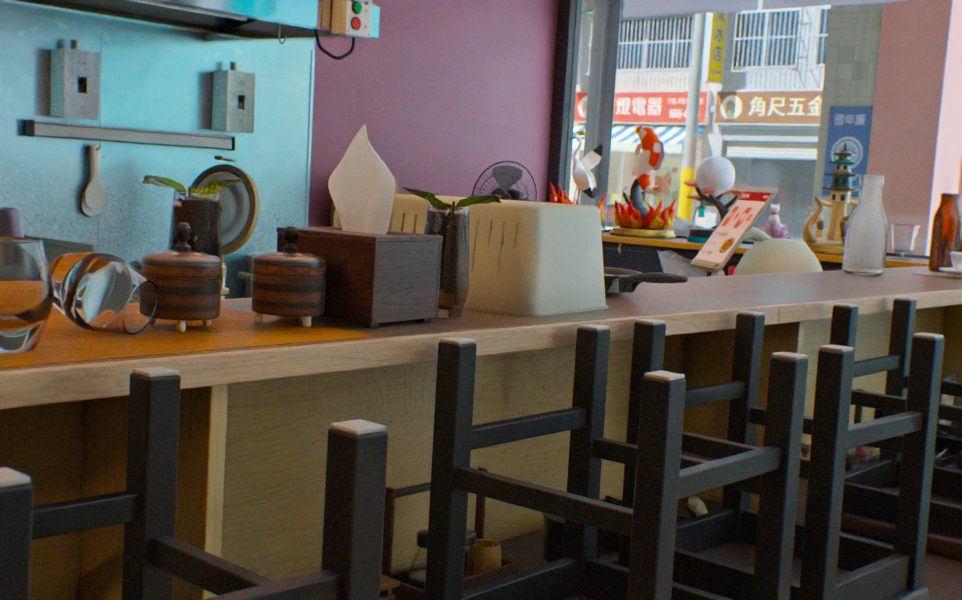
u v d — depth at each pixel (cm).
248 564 164.9
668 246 445.2
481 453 198.6
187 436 131.2
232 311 160.0
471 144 477.6
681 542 188.9
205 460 129.3
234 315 155.9
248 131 387.8
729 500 200.5
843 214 417.2
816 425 159.6
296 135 412.2
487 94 481.4
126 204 367.2
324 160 422.8
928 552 213.2
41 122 341.2
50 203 349.4
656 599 128.3
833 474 158.5
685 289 234.4
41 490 141.2
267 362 129.4
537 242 175.0
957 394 237.4
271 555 167.8
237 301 172.4
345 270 152.1
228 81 380.3
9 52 336.2
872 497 219.7
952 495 238.9
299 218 417.0
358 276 150.9
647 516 128.2
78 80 343.9
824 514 159.4
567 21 505.3
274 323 150.3
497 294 177.1
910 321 242.3
